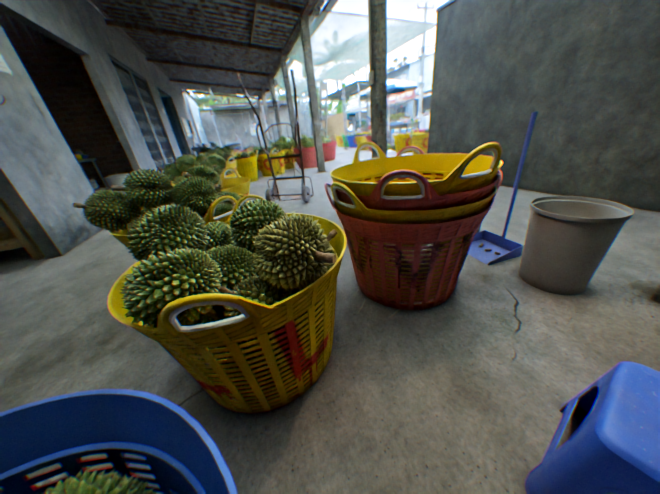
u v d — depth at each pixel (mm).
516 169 2552
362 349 938
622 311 969
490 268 1329
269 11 4155
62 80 4128
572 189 2151
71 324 1280
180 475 337
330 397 784
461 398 738
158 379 915
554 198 1159
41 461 361
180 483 348
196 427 303
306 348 697
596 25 1783
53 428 364
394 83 8111
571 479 459
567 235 970
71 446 371
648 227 1546
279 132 8469
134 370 965
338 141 11281
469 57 2729
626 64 1697
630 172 1803
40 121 2374
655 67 1587
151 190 1122
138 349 1066
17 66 2271
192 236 708
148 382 908
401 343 944
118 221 1127
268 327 545
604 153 1907
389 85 8144
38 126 2334
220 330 488
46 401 358
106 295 1508
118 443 371
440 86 3186
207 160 2520
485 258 1422
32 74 3985
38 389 933
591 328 913
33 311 1433
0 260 2291
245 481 614
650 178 1721
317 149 4804
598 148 1932
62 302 1489
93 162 4623
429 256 916
